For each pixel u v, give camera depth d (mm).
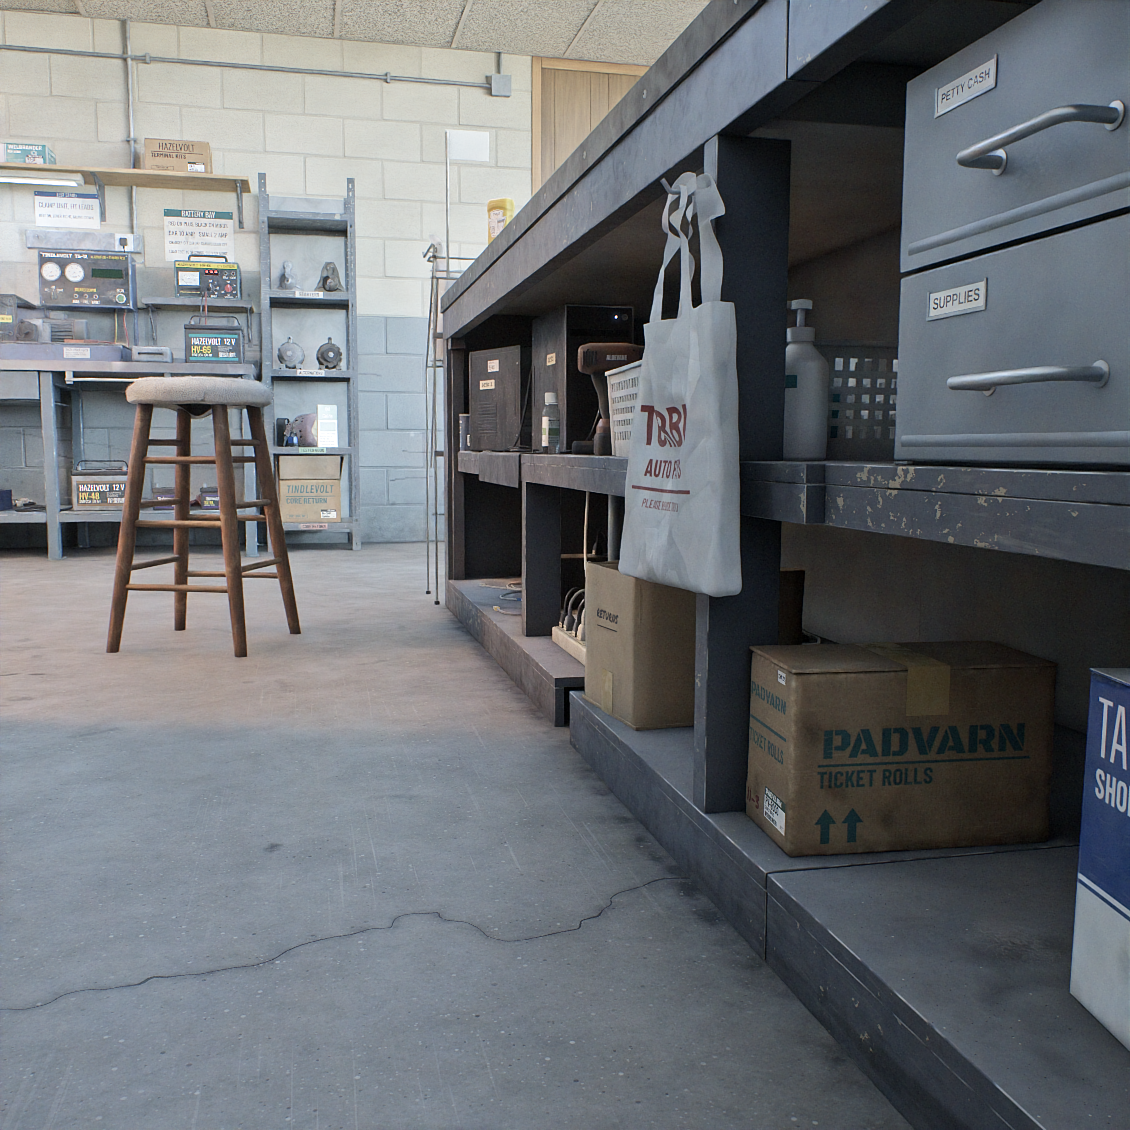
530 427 3105
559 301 3248
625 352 2097
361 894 1284
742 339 1229
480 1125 847
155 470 5765
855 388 1394
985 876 1099
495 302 2593
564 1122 851
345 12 5394
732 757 1282
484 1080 907
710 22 1188
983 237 841
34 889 1294
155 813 1564
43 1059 935
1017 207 800
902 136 1276
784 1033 982
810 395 1286
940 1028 810
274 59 5679
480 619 2910
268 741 1949
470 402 3312
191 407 3034
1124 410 700
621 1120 854
